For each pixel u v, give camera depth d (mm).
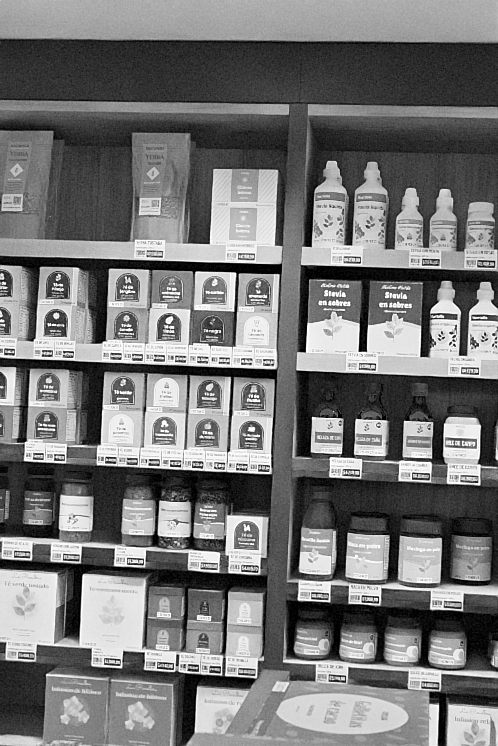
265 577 2779
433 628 2459
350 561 2464
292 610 2603
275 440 2446
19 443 2547
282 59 2471
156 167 2540
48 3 2309
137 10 2326
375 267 2434
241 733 886
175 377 2492
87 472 2573
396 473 2416
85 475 2539
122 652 2466
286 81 2469
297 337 2449
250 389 2471
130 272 2507
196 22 2382
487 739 2387
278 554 2437
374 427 2453
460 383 2741
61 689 2498
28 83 2536
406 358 2419
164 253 2486
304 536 2471
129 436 2497
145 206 2519
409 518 2501
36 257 2653
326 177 2511
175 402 2490
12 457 2864
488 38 2398
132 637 2485
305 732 751
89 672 2536
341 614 2755
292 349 2449
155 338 2496
